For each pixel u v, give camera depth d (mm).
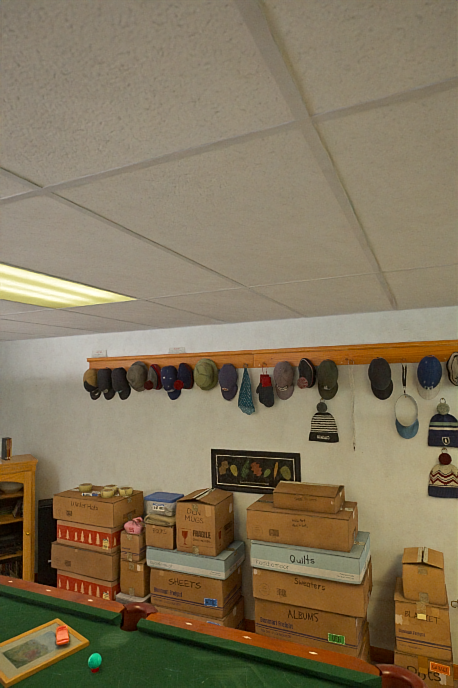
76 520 3456
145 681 1633
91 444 3965
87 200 1057
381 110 725
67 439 4083
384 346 2934
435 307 2847
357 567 2511
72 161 870
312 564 2616
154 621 1961
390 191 1044
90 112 713
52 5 509
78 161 870
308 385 3106
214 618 2946
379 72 633
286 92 670
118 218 1178
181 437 3589
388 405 2952
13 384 4409
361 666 1629
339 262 1681
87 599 2176
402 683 1567
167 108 707
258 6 514
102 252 1486
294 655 1699
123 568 3276
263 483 3270
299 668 1645
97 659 1691
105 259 1572
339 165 910
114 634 1940
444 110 728
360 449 3011
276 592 2717
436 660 2425
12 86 647
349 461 3037
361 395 3027
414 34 564
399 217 1218
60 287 2018
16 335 3980
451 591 2743
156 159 864
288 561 2679
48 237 1321
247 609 3281
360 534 2882
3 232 1269
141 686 1606
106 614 2031
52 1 504
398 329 2952
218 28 548
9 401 4419
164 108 707
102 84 646
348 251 1536
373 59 607
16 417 4367
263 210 1144
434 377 2735
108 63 604
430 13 532
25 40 560
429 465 2832
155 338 3744
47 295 2195
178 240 1374
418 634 2476
